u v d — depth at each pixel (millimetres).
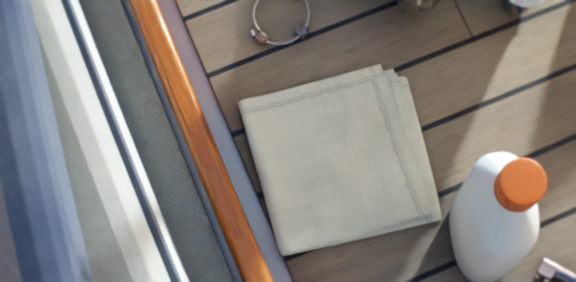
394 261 801
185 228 810
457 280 797
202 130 795
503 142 826
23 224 589
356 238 805
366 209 808
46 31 727
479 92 837
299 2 860
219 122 838
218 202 780
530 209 677
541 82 839
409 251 803
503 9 856
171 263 691
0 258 582
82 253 638
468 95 837
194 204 815
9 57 622
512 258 693
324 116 829
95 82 725
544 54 845
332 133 825
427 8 801
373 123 827
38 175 604
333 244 804
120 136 714
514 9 843
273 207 806
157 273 685
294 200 810
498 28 852
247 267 766
